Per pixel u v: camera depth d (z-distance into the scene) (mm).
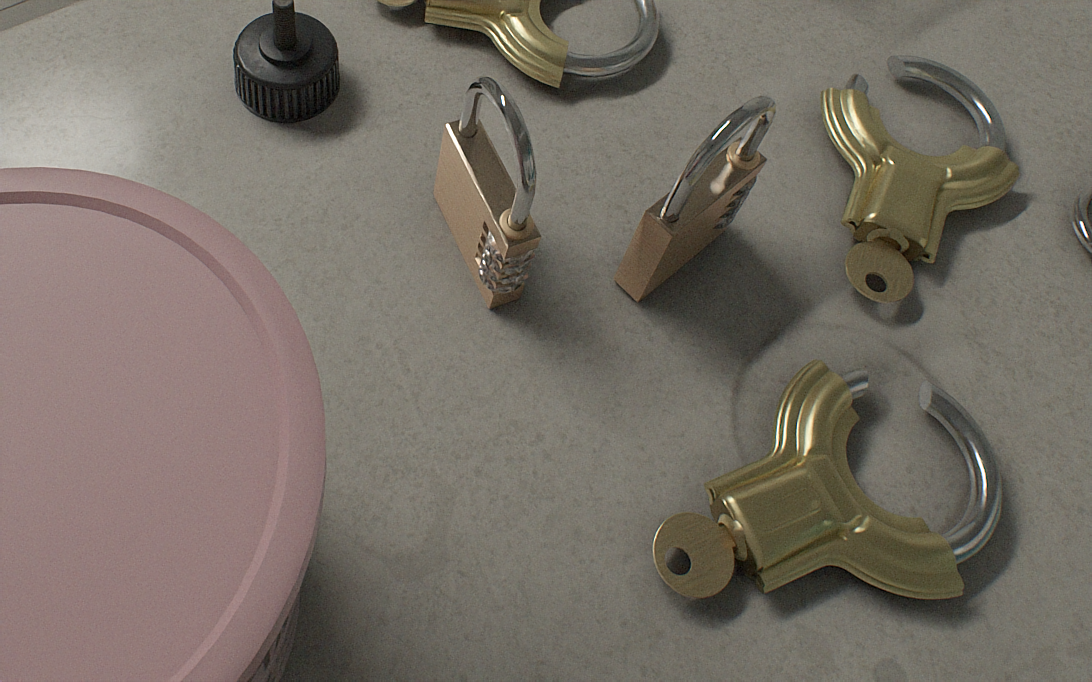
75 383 213
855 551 324
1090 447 364
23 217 233
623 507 338
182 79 418
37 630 187
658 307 380
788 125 433
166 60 423
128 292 225
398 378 356
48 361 215
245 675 189
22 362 214
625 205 403
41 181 236
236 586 194
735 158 361
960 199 405
